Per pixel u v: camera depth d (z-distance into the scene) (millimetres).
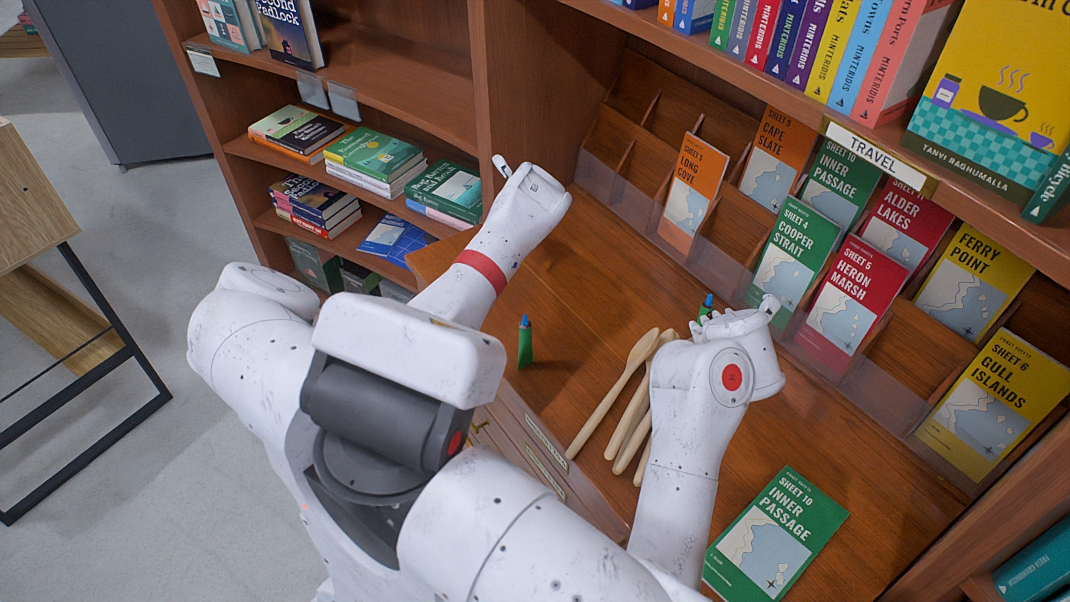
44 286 2105
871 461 990
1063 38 494
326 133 1874
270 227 2120
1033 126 536
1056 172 523
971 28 544
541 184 958
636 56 1313
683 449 674
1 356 2226
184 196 2892
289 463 495
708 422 670
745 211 1158
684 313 1211
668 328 1184
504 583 391
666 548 649
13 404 2084
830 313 1069
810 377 1096
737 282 1181
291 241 2180
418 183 1667
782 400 1071
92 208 2826
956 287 927
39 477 1899
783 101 727
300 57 1563
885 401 1043
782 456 996
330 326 444
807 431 1028
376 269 1978
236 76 1878
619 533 994
